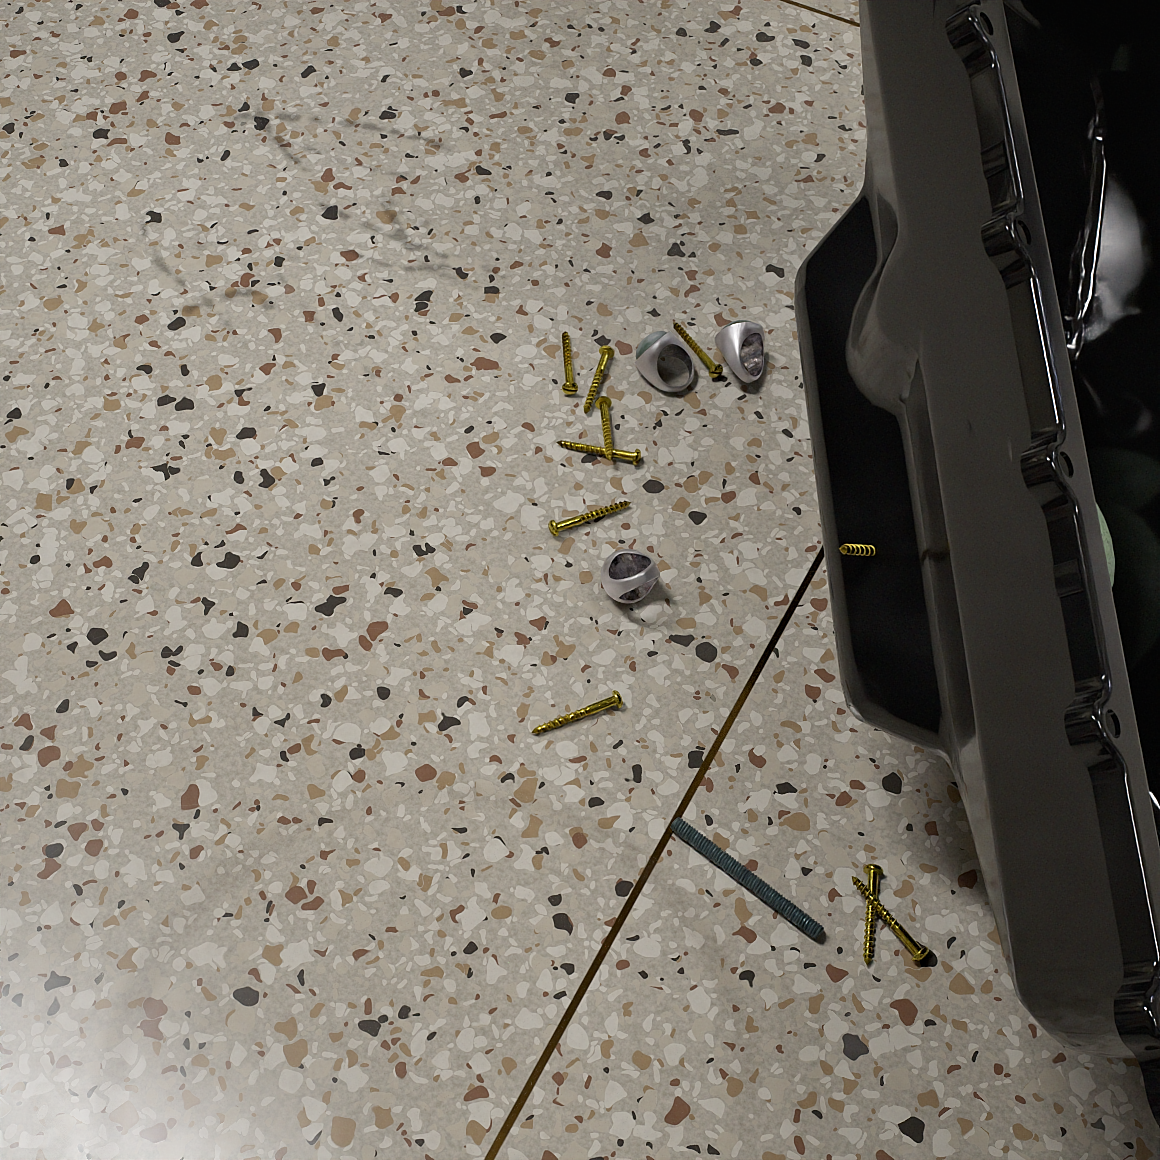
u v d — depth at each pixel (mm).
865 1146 577
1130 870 418
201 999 604
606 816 647
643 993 607
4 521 724
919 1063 594
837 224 616
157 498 732
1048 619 474
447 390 770
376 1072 590
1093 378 709
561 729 669
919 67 557
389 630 695
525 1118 581
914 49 561
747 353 776
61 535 720
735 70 901
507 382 773
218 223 830
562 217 835
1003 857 483
